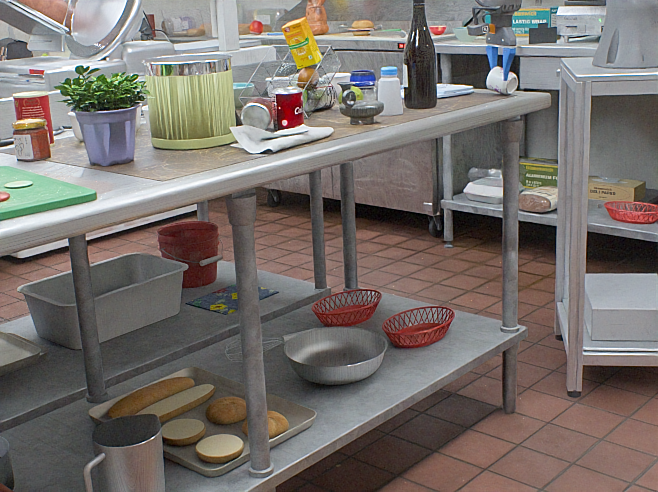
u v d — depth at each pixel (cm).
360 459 246.5
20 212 141.8
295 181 481.1
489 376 291.9
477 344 252.8
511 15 236.4
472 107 226.6
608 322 274.7
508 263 254.1
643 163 428.4
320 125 210.4
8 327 290.7
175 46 299.9
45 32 269.1
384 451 250.0
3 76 250.0
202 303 302.3
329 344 247.6
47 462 201.7
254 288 181.2
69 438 211.8
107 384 250.3
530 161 431.0
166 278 286.8
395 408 221.0
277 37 463.9
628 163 433.3
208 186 162.0
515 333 258.9
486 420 264.1
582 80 249.2
